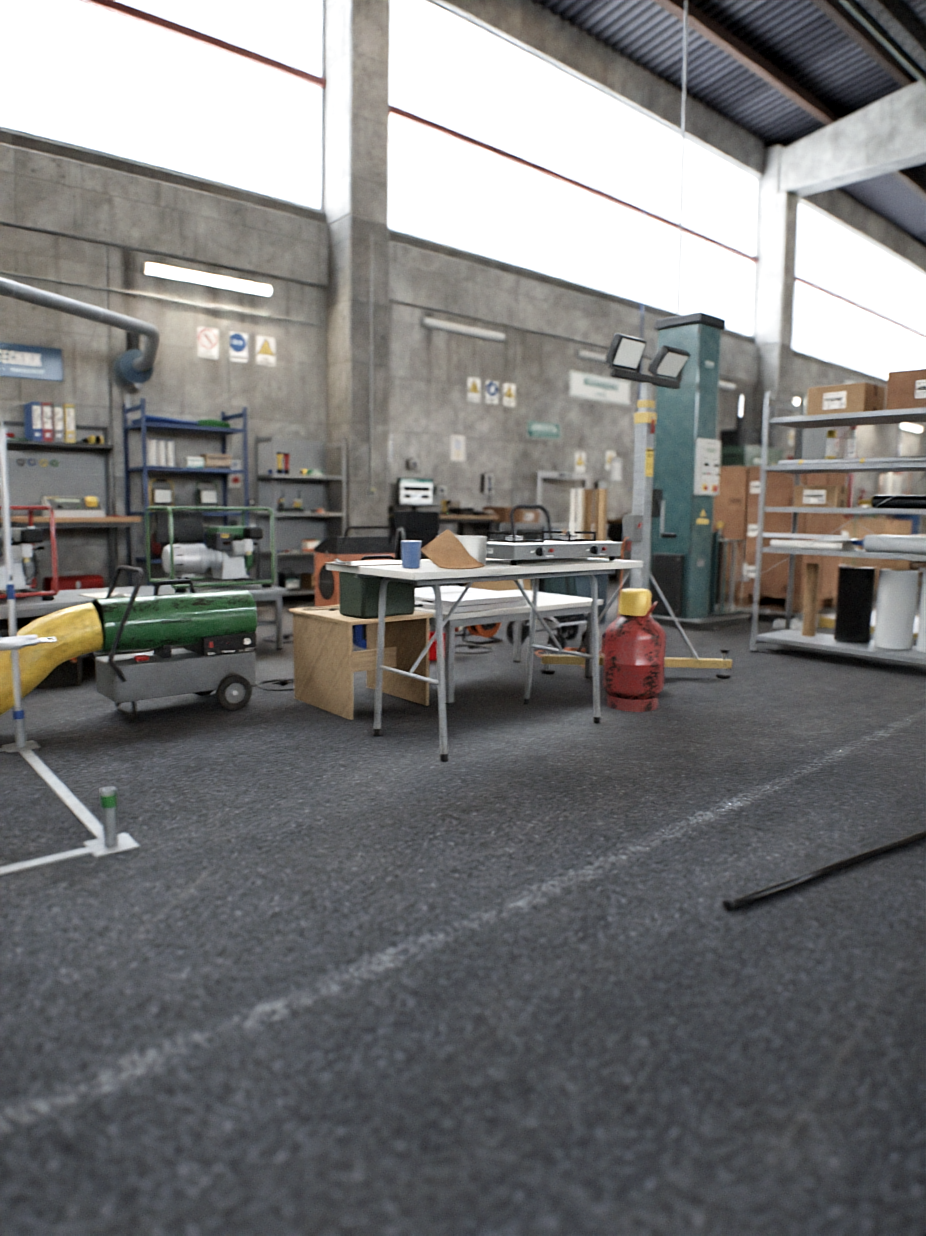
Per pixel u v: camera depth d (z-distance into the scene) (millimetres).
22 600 4540
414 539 6549
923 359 19167
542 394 10601
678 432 6644
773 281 13565
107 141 6884
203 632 3738
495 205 9860
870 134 12113
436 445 9546
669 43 10685
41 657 3285
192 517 5410
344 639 3636
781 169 13279
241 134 7668
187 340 7470
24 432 6618
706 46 10810
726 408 13484
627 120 11269
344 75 7842
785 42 10824
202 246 7416
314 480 8511
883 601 5072
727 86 11756
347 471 8330
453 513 9520
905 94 11652
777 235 13428
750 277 13758
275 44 7769
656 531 6897
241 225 7637
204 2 7261
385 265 8277
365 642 5239
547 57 10005
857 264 16369
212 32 7349
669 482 6754
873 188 15326
